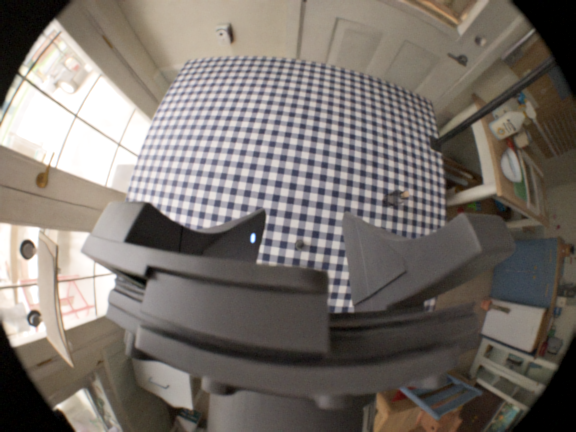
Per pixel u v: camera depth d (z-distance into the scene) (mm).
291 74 550
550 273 487
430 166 526
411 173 518
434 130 551
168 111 515
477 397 714
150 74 697
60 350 191
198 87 531
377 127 533
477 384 854
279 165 501
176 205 475
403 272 53
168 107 517
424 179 518
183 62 727
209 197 482
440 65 502
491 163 521
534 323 496
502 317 932
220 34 540
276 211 484
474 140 868
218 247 71
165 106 518
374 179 508
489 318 1106
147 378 688
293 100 532
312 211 488
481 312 1214
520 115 304
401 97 562
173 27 473
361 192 501
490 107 254
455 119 740
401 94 565
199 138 504
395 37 468
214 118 514
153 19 387
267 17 490
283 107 527
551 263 498
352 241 116
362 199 498
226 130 510
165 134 502
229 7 425
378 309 71
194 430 822
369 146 522
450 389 453
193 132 506
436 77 580
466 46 328
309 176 500
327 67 563
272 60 558
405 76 664
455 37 319
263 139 509
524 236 1085
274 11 458
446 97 657
